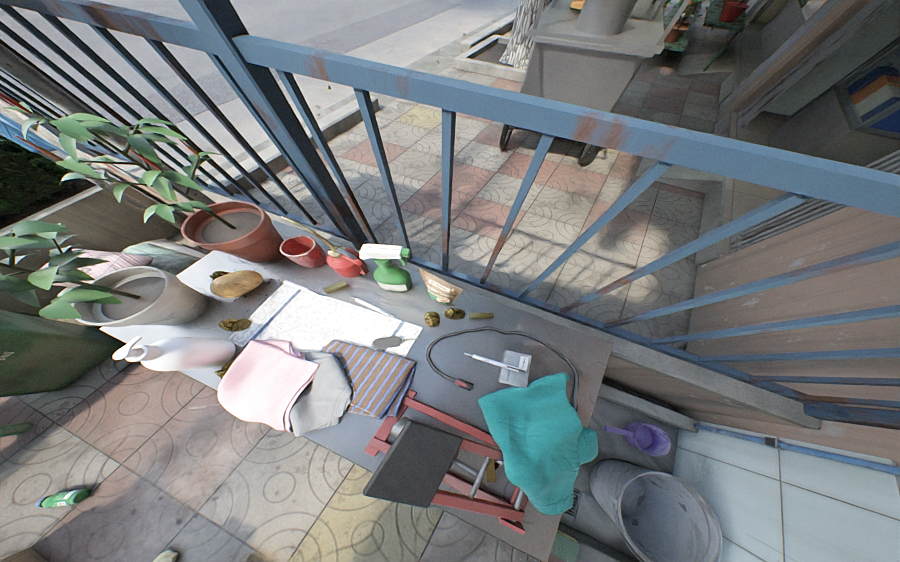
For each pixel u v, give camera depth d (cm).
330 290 63.3
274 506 95.1
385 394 51.0
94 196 123.7
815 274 33.5
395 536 91.9
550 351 58.7
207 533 90.7
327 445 47.9
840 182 23.5
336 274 67.6
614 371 102.1
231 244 55.6
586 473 100.7
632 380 104.1
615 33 132.4
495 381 54.9
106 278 51.8
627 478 82.7
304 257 60.6
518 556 90.3
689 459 98.8
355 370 53.6
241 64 37.1
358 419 50.3
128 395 112.6
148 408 110.2
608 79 146.5
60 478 97.2
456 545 91.3
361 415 50.7
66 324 116.3
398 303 63.8
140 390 113.8
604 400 114.8
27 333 94.1
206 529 91.3
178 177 40.4
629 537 74.3
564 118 27.6
